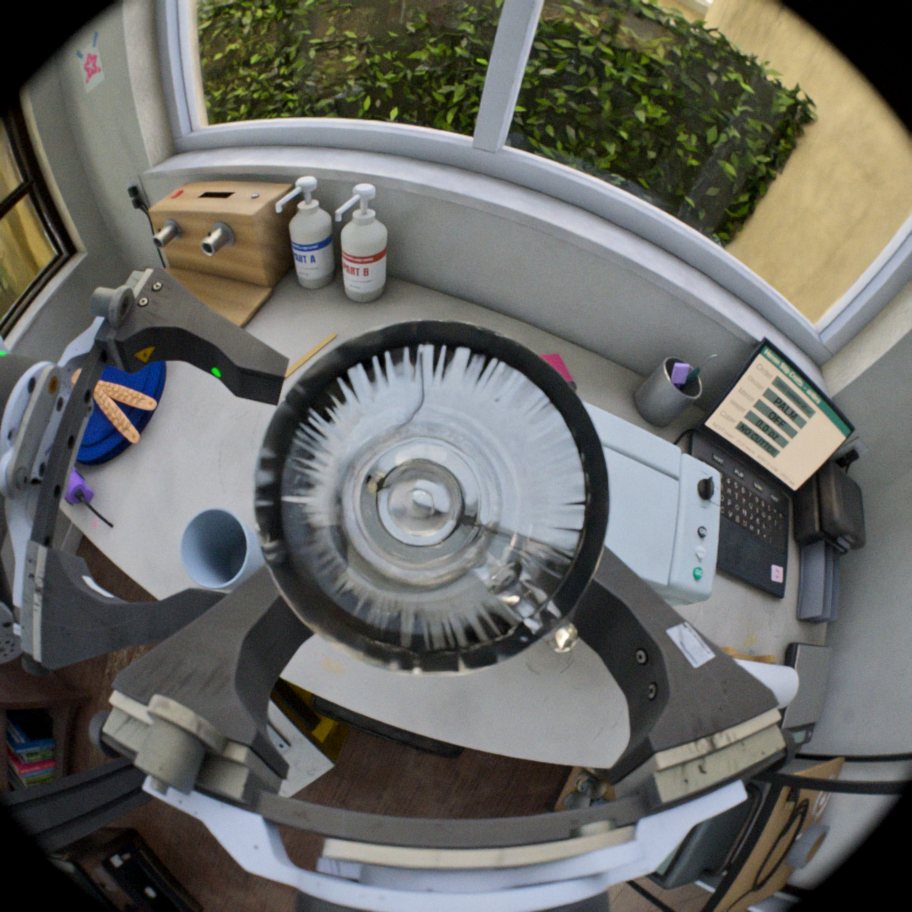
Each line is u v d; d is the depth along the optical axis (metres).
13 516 0.065
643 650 0.084
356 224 0.462
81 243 0.591
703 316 0.468
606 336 0.595
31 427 0.068
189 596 0.093
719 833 0.316
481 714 0.369
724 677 0.065
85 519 0.372
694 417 0.595
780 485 0.538
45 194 0.373
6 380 0.059
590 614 0.106
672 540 0.342
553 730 0.367
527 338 0.601
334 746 0.593
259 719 0.072
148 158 0.435
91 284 0.706
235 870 0.550
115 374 0.444
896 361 0.269
